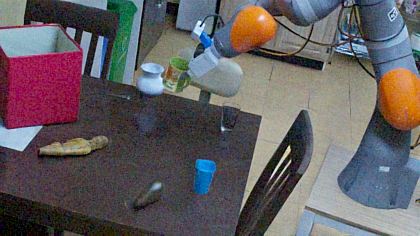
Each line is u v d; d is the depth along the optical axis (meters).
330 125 4.426
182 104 2.690
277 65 5.170
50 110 2.368
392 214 2.163
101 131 2.417
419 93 1.968
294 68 5.171
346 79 5.147
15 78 2.230
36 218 2.073
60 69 2.297
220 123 2.599
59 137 2.341
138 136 2.425
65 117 2.416
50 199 2.029
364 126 4.493
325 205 2.152
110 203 2.057
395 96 1.973
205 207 2.111
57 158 2.226
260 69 5.051
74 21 2.848
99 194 2.088
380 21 1.905
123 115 2.542
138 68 4.563
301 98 4.719
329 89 4.930
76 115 2.436
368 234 2.097
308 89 4.871
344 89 4.975
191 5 5.368
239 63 5.089
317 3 1.939
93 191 2.097
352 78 5.185
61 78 2.319
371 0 1.854
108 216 2.000
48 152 2.199
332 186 2.257
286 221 3.424
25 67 2.225
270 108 4.507
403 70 1.958
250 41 2.054
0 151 2.212
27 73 2.241
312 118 4.474
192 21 5.435
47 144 2.291
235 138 2.515
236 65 2.908
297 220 3.445
